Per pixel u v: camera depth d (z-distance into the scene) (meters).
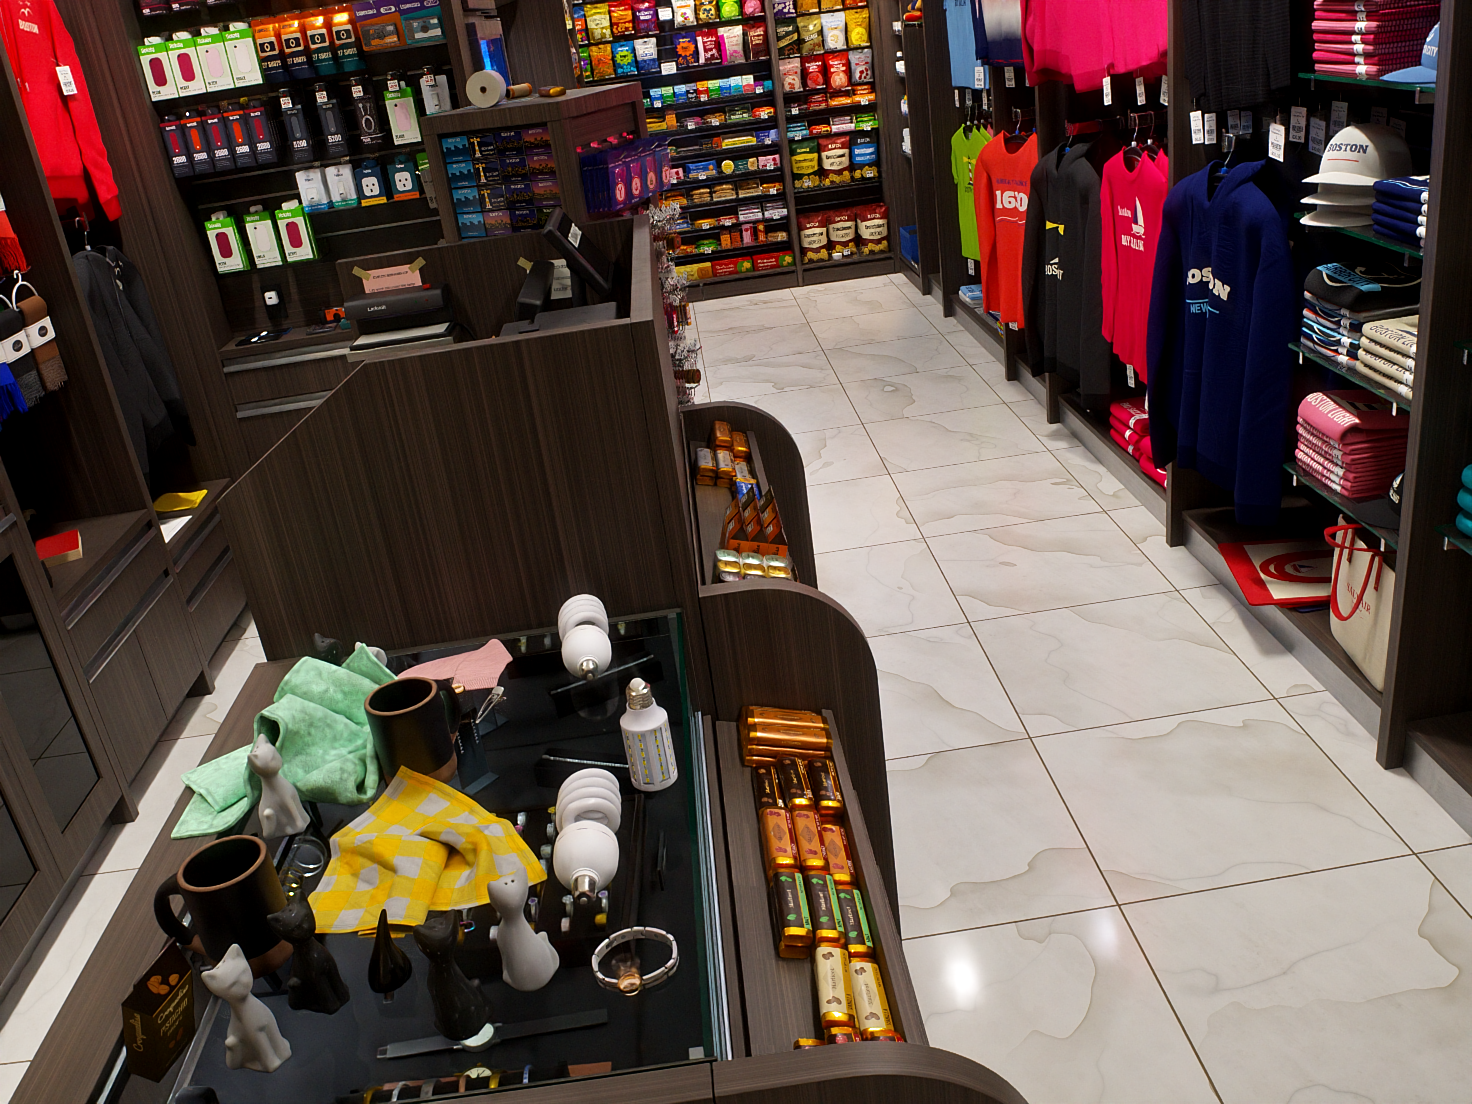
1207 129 3.176
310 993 1.055
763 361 6.300
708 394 5.899
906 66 6.626
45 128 3.380
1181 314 3.367
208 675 3.725
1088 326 4.186
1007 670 3.268
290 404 4.053
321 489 1.618
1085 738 2.938
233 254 3.938
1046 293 4.416
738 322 7.121
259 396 4.036
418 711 1.312
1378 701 2.725
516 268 2.378
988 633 3.461
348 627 1.700
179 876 1.082
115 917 1.220
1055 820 2.674
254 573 1.659
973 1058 2.114
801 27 7.261
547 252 2.370
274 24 3.640
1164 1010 2.151
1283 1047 2.039
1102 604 3.526
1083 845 2.586
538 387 1.585
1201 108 3.106
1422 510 2.419
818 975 1.294
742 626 1.743
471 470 1.623
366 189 3.831
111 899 2.841
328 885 1.227
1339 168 2.576
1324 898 2.343
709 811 1.559
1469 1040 1.991
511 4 5.657
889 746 3.018
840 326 6.741
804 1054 0.955
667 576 1.704
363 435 1.593
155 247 3.821
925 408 5.300
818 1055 0.952
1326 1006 2.104
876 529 4.210
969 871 2.561
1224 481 3.243
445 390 1.577
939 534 4.107
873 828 1.898
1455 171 2.151
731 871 1.485
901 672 3.330
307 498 1.622
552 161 2.426
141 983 0.964
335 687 1.460
